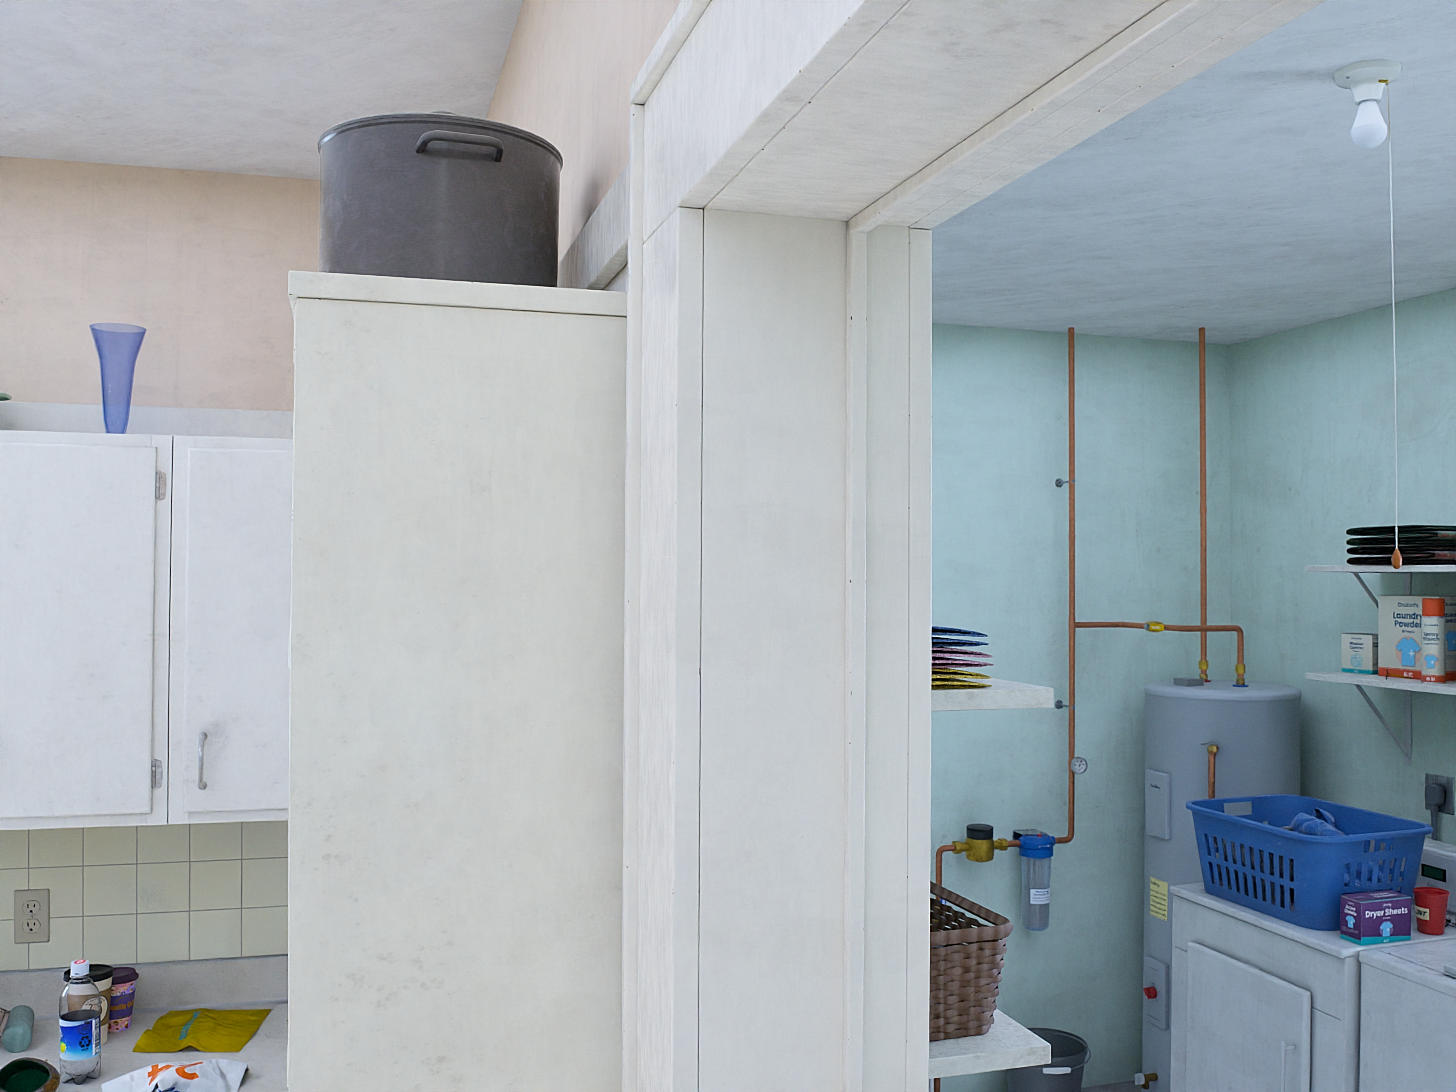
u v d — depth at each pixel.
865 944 0.952
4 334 2.701
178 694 2.501
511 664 1.040
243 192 2.850
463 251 1.233
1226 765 4.197
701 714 0.920
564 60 1.569
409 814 1.014
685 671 0.917
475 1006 1.025
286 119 2.504
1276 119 2.466
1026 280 3.870
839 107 0.725
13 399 2.704
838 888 0.947
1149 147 2.645
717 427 0.929
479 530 1.035
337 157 1.256
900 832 0.963
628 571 1.025
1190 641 4.824
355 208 1.238
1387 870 3.433
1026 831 4.564
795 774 0.940
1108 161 2.740
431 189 1.225
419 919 1.014
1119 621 4.736
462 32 2.099
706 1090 0.914
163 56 2.185
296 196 2.883
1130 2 0.585
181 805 2.497
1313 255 3.517
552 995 1.043
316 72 2.266
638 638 1.025
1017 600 4.615
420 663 1.019
